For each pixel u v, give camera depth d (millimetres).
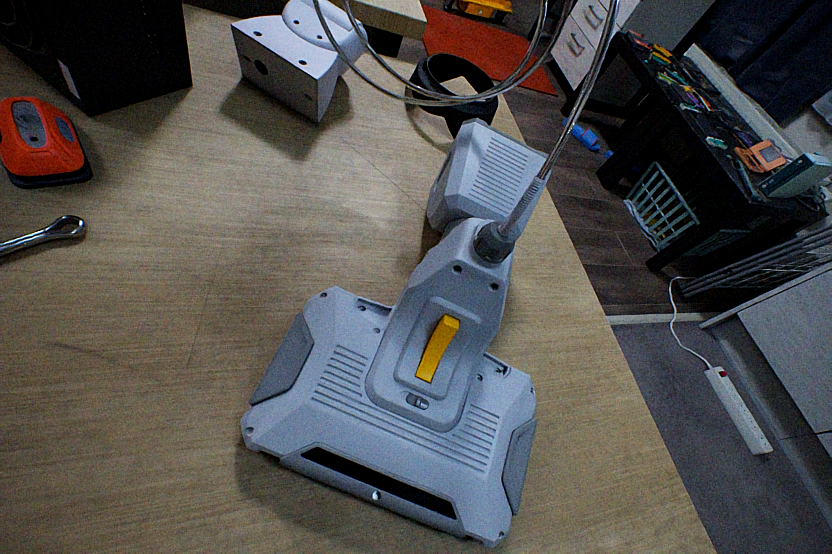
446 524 209
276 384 213
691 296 1772
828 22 1706
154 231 263
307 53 337
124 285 238
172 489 197
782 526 1274
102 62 273
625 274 1680
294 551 201
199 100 337
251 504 205
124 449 198
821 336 1321
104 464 193
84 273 234
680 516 293
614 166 1927
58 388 202
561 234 420
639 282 1686
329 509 216
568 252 408
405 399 222
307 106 360
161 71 311
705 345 1623
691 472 1258
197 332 239
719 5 2049
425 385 225
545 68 2515
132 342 224
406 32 485
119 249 248
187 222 275
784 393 1461
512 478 228
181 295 247
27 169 239
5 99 249
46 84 292
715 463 1312
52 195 251
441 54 442
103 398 206
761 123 1839
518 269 368
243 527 199
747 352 1568
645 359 1453
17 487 178
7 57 292
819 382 1325
